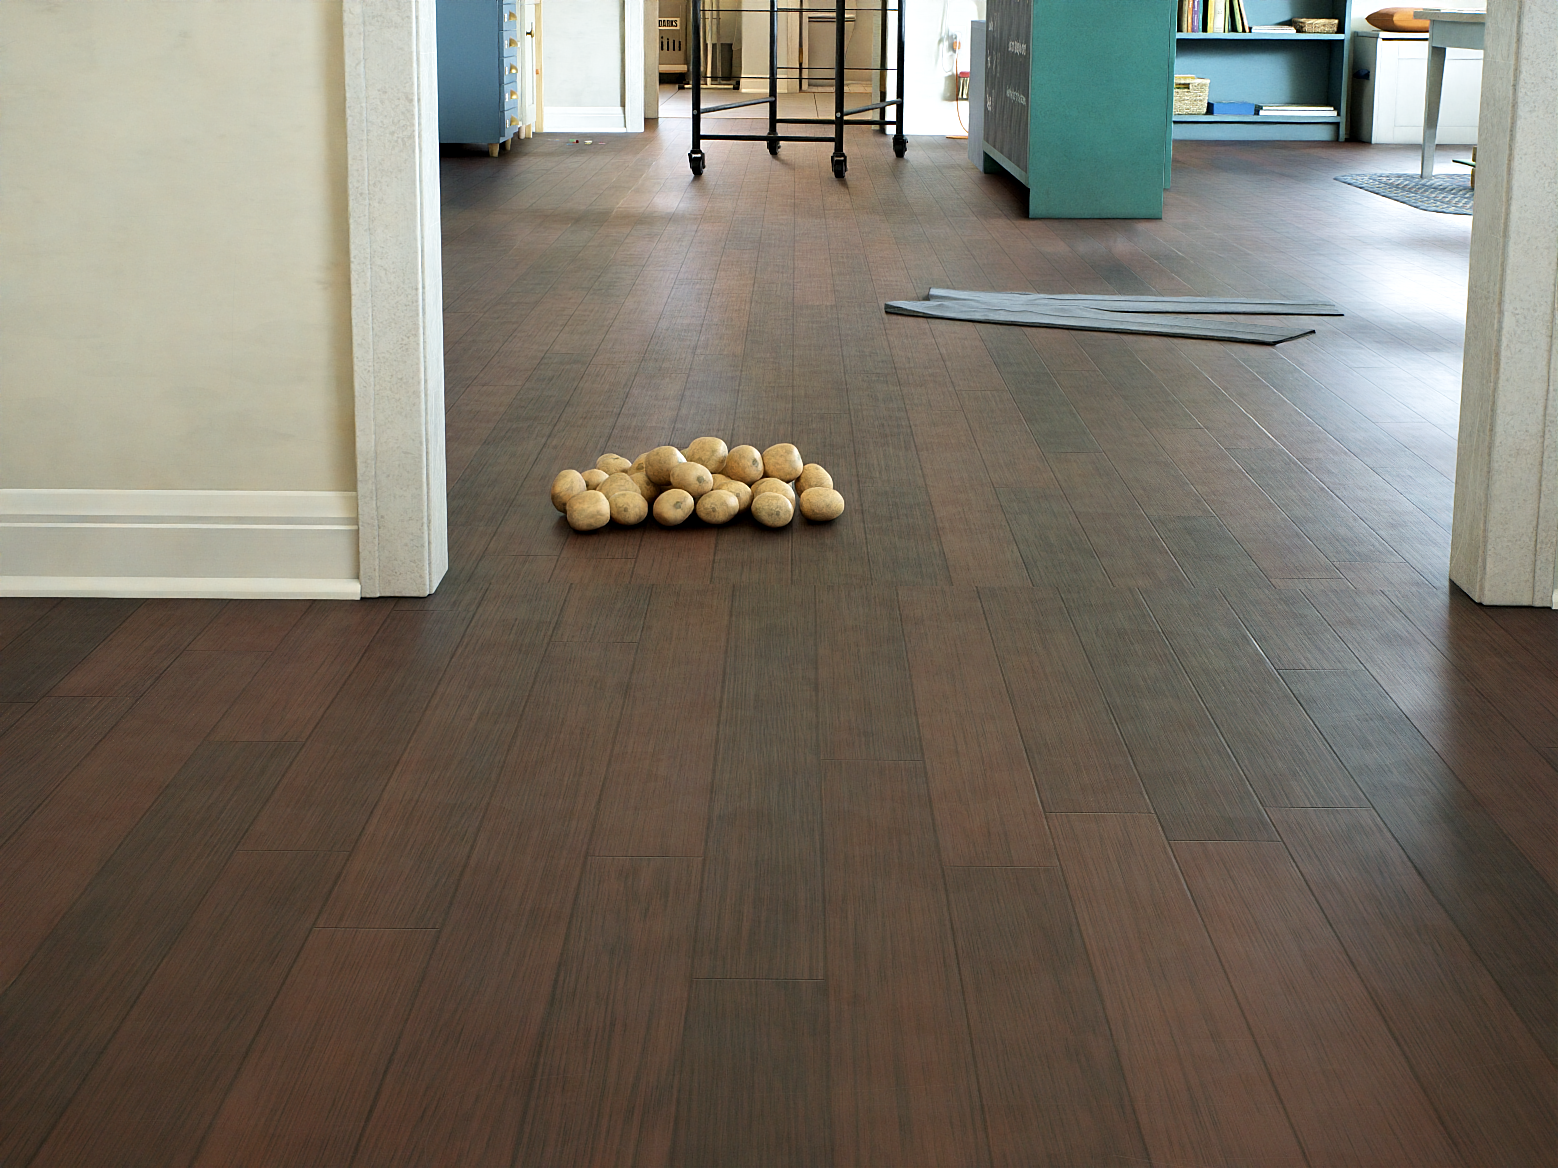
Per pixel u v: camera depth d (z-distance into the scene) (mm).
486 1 9427
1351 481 3295
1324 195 8019
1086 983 1616
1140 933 1703
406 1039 1522
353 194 2533
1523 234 2542
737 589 2675
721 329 4732
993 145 8368
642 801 1973
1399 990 1609
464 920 1718
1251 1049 1517
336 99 2533
